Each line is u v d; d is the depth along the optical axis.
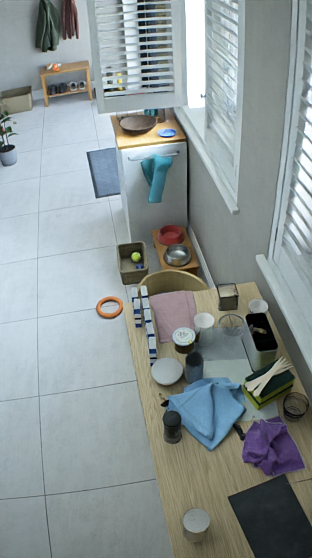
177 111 2.948
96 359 2.670
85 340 2.776
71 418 2.389
